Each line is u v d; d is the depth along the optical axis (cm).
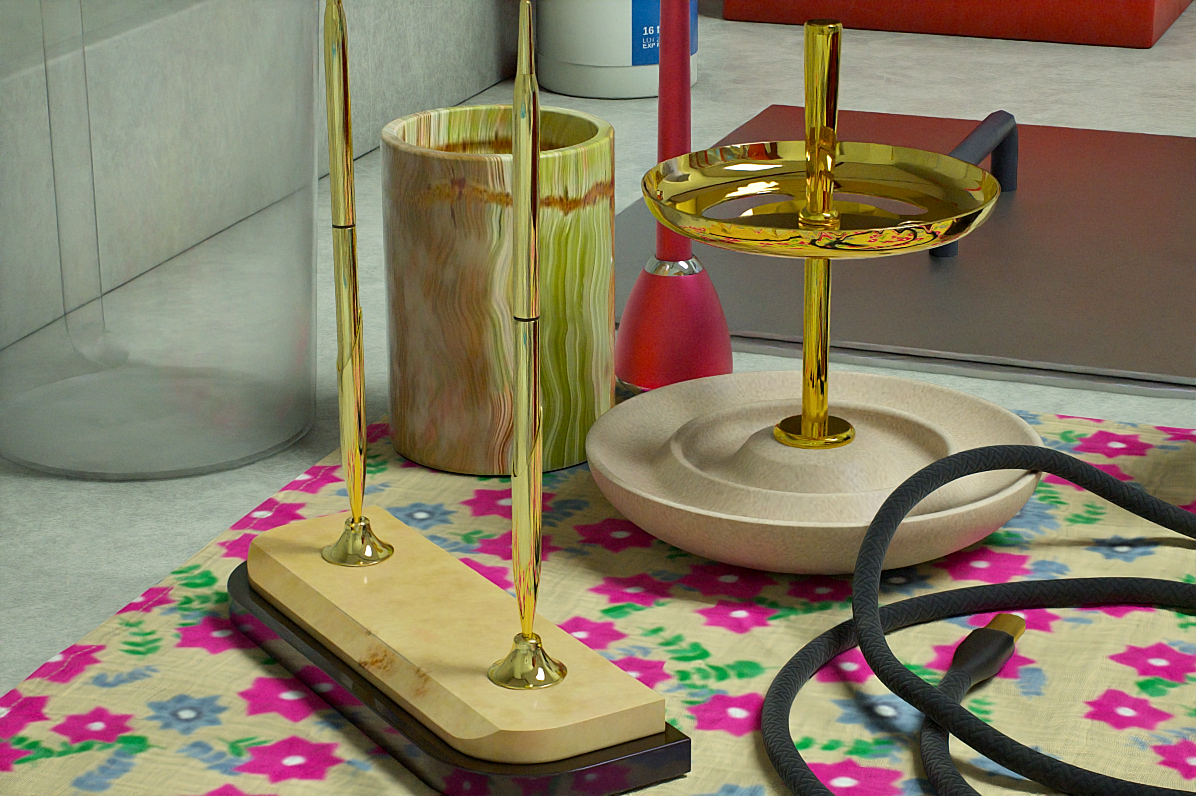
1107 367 98.3
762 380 90.9
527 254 66.5
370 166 129.0
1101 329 102.5
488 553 83.3
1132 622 78.2
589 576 81.8
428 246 87.8
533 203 66.2
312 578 76.6
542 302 88.0
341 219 75.0
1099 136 131.0
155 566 83.0
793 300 106.1
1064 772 67.9
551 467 89.9
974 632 75.5
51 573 82.5
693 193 84.9
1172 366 98.4
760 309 105.0
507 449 89.3
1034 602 79.3
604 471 82.4
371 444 92.7
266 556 78.3
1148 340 101.2
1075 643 77.1
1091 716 72.4
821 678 75.0
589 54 141.3
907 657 76.3
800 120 134.4
